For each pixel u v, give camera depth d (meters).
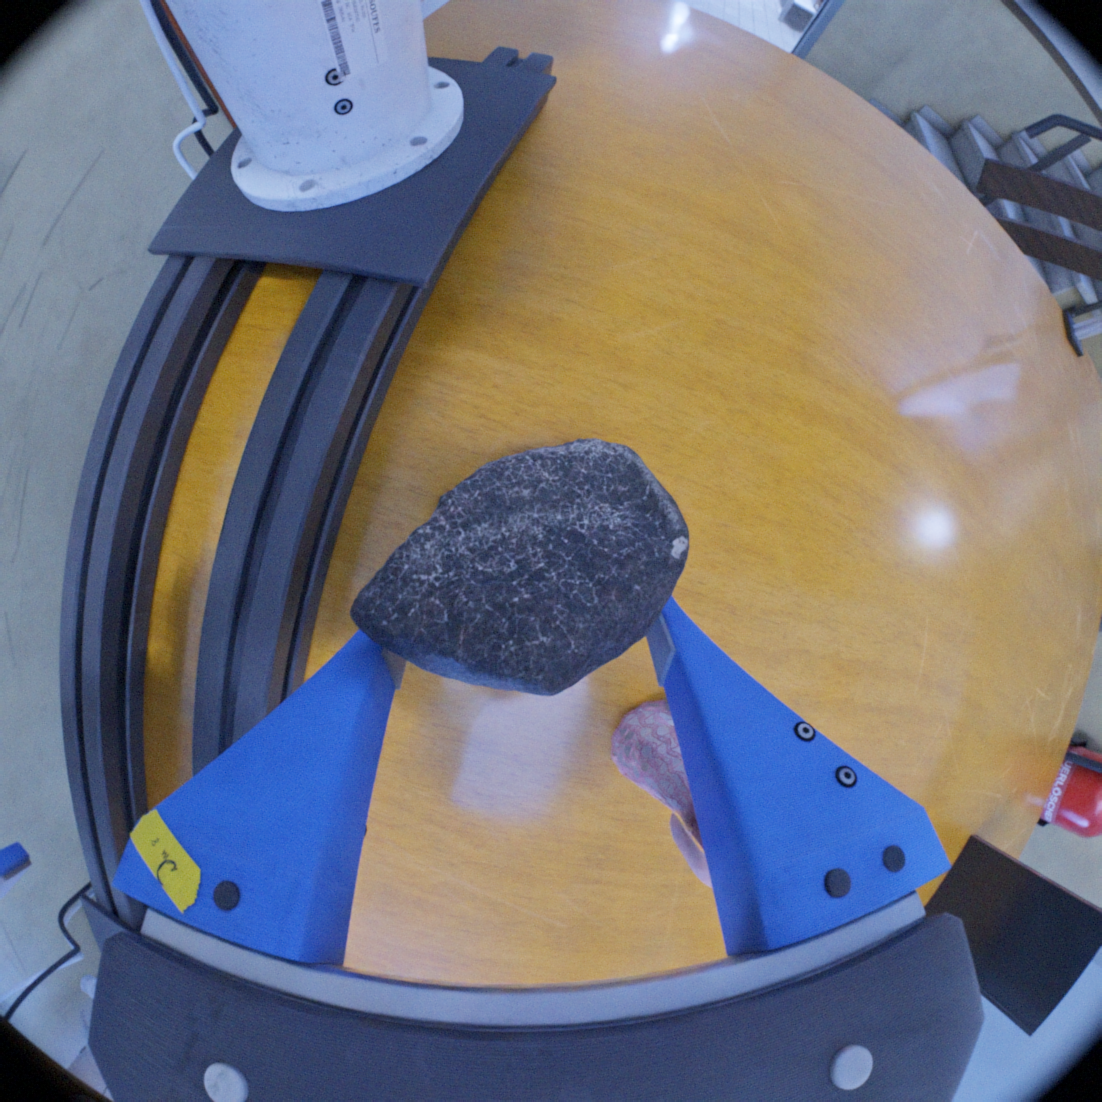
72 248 0.389
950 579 0.231
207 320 0.153
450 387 0.186
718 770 0.057
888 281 0.221
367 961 0.185
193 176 0.143
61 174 0.257
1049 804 0.314
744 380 0.204
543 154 0.187
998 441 0.241
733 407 0.204
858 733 0.222
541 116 0.186
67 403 0.551
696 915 0.212
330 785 0.051
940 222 0.235
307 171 0.118
